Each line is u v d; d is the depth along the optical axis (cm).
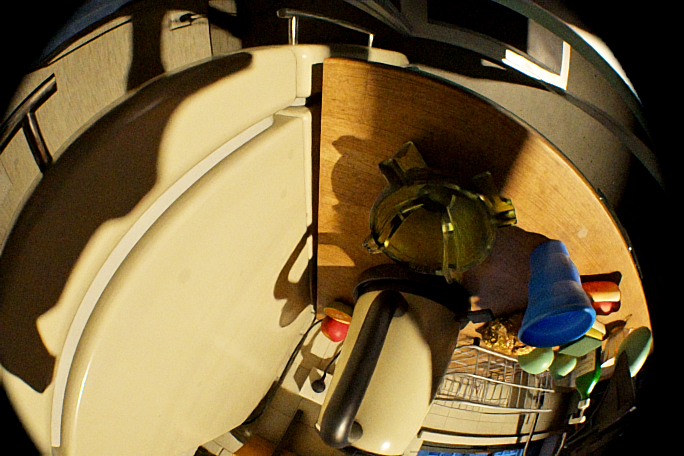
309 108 16.9
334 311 39.8
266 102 10.7
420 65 58.4
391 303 16.5
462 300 20.5
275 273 23.9
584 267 9.3
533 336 11.3
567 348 13.3
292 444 40.1
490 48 29.6
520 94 41.9
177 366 11.5
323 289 40.7
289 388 49.6
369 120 12.9
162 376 9.9
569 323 8.5
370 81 10.5
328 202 21.6
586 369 10.3
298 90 14.2
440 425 41.9
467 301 21.2
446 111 9.9
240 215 13.8
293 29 12.2
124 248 7.0
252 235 16.2
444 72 55.7
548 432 23.9
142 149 5.4
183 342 11.8
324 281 37.5
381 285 24.8
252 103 9.8
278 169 15.8
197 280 11.8
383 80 10.1
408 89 9.9
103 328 5.5
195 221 10.0
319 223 25.1
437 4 22.5
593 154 27.6
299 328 52.8
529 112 44.8
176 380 11.5
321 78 14.6
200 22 36.9
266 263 20.6
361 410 16.5
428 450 44.0
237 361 22.0
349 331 25.1
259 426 42.4
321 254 30.5
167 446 10.1
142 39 22.6
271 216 18.0
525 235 12.6
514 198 11.3
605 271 6.8
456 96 8.7
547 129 43.3
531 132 7.3
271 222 18.4
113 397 5.4
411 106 10.8
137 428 6.8
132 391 7.1
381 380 17.7
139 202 6.3
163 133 6.0
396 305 16.9
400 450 14.2
